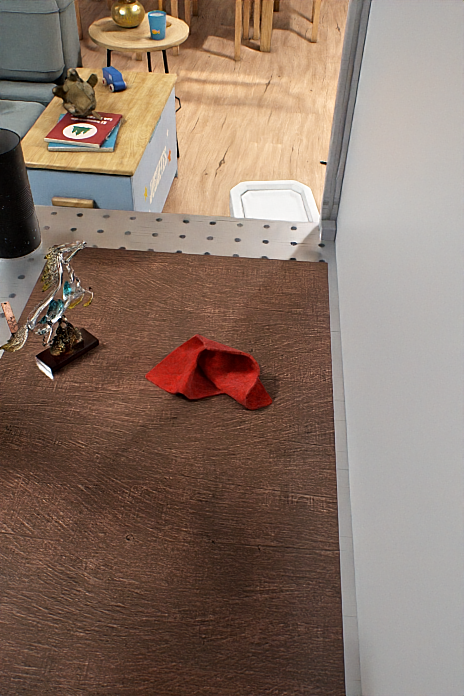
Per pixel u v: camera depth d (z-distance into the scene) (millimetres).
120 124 2256
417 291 539
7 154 1026
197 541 766
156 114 2316
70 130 2161
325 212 1202
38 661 667
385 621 568
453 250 444
